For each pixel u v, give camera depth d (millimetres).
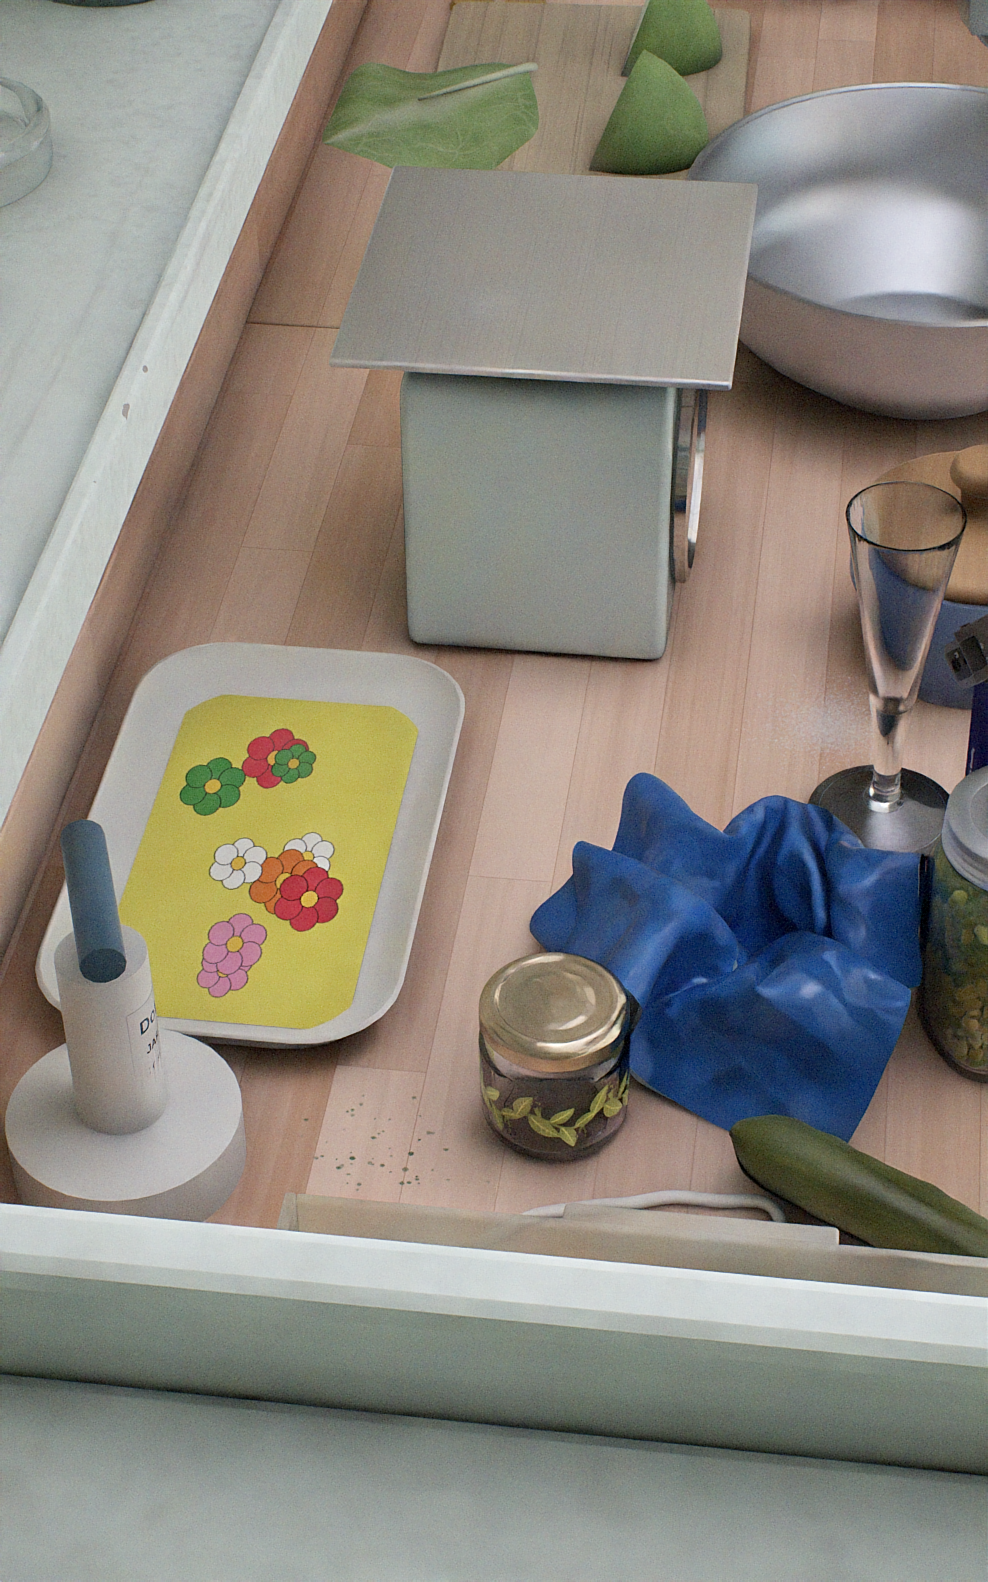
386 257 1488
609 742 1488
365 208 1915
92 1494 226
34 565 798
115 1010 1189
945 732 1488
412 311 1447
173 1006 1342
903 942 1289
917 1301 224
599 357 1411
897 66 2055
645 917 1288
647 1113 1289
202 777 1467
